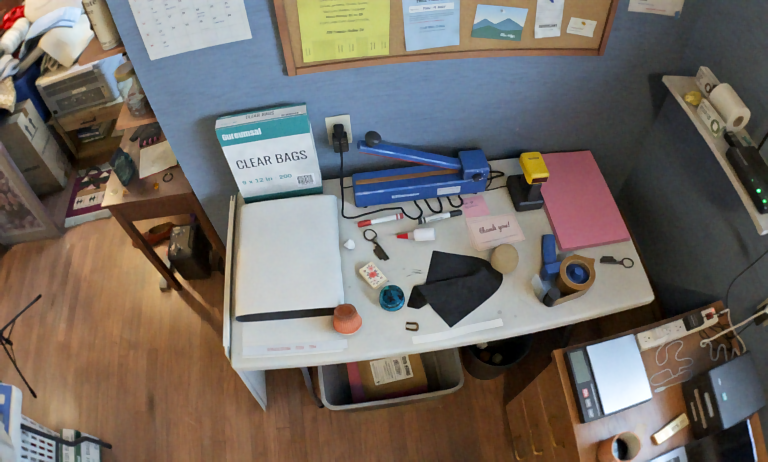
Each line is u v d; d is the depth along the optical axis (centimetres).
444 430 164.6
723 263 113.9
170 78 107.7
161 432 162.7
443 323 115.5
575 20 107.1
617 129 146.8
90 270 211.7
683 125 128.1
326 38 105.4
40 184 239.0
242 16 97.0
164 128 121.2
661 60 121.0
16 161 217.9
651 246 158.0
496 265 120.3
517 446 147.2
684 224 134.9
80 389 171.4
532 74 123.6
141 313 197.2
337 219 132.6
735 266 107.7
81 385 172.7
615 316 175.1
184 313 197.5
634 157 161.3
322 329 115.5
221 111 120.3
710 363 99.8
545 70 122.7
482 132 141.4
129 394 172.3
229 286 121.9
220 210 155.6
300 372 181.1
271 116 115.6
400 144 141.5
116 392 172.3
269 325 116.4
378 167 148.9
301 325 116.3
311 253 122.7
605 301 116.1
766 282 92.9
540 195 133.2
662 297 151.4
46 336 187.0
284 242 124.9
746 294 102.2
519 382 174.6
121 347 186.1
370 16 102.0
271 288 116.6
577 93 131.1
